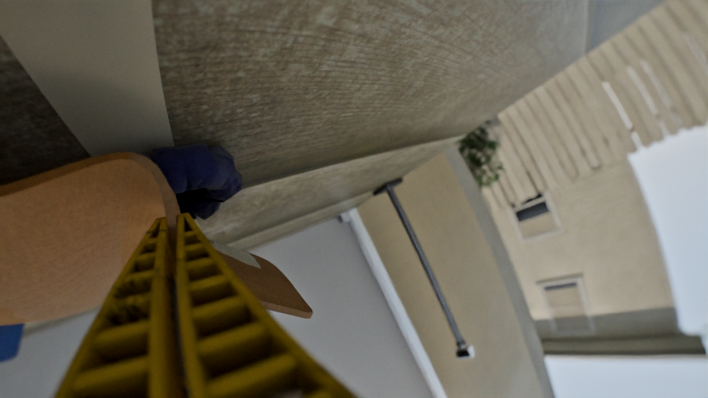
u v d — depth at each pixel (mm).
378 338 678
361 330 663
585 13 117
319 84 105
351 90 122
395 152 302
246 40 64
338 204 520
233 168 106
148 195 72
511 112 2691
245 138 118
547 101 2286
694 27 918
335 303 659
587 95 1904
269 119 113
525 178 2795
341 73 104
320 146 177
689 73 1065
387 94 143
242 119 102
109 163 50
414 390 661
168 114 74
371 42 90
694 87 1065
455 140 420
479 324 1009
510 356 1053
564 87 2079
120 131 66
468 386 844
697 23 889
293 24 66
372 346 659
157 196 75
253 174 166
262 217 306
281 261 631
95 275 73
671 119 1298
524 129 2623
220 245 125
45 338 281
